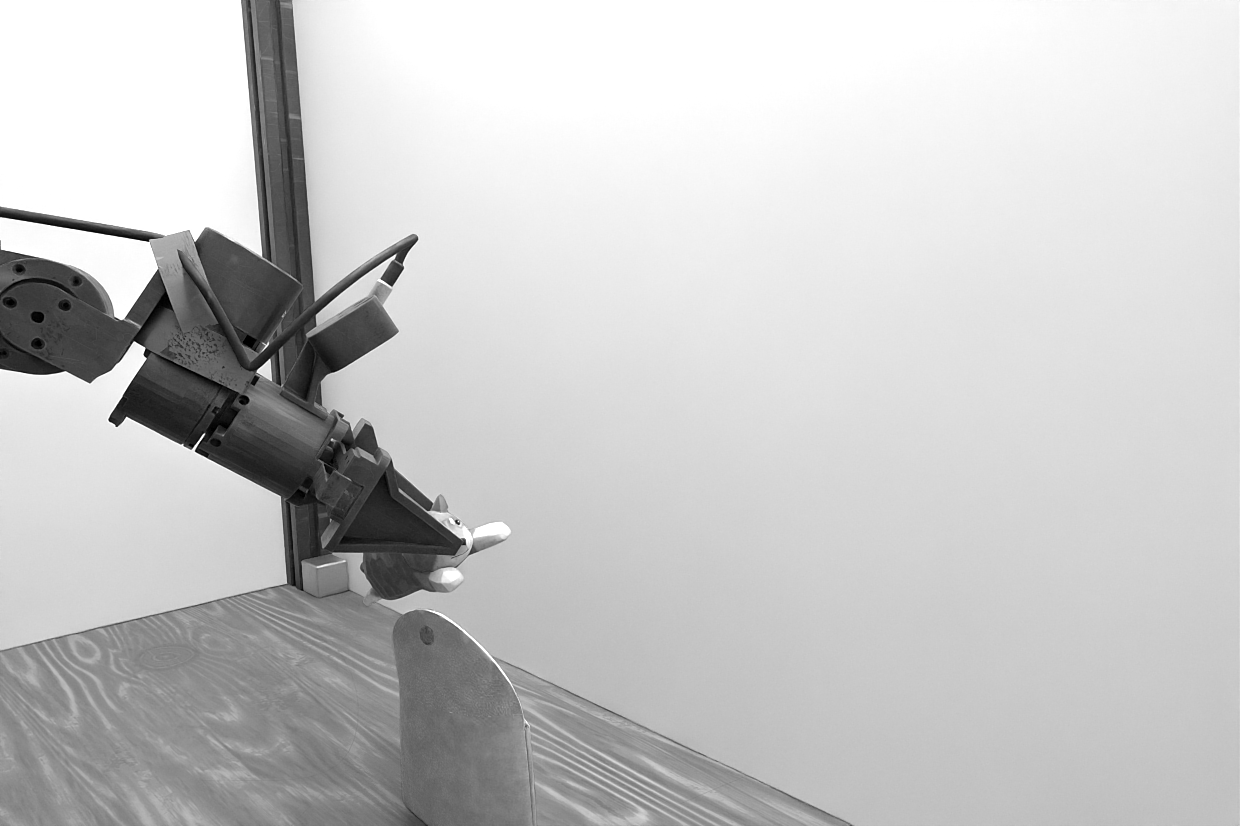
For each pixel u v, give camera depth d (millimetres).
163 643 944
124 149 977
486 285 827
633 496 714
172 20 999
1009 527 498
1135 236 439
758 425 616
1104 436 458
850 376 560
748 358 616
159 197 1002
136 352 998
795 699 618
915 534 539
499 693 554
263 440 551
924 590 539
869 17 527
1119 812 473
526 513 819
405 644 581
